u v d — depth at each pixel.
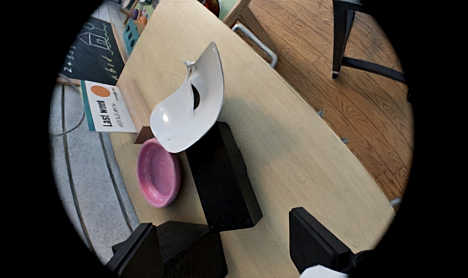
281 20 0.952
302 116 0.177
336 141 0.159
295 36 0.910
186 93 0.270
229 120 0.228
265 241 0.197
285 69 0.944
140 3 0.946
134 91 0.340
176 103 0.280
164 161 0.292
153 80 0.329
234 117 0.224
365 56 0.721
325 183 0.163
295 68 0.913
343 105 0.784
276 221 0.190
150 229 0.072
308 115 0.174
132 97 0.321
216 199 0.193
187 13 0.280
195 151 0.213
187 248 0.181
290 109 0.184
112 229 0.317
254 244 0.205
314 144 0.170
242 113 0.217
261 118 0.203
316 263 0.055
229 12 0.541
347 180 0.152
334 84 0.806
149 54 0.342
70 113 0.409
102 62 0.638
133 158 0.371
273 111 0.195
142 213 0.352
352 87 0.760
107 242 0.291
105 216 0.325
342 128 0.787
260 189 0.202
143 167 0.314
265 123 0.200
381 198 0.134
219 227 0.190
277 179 0.191
